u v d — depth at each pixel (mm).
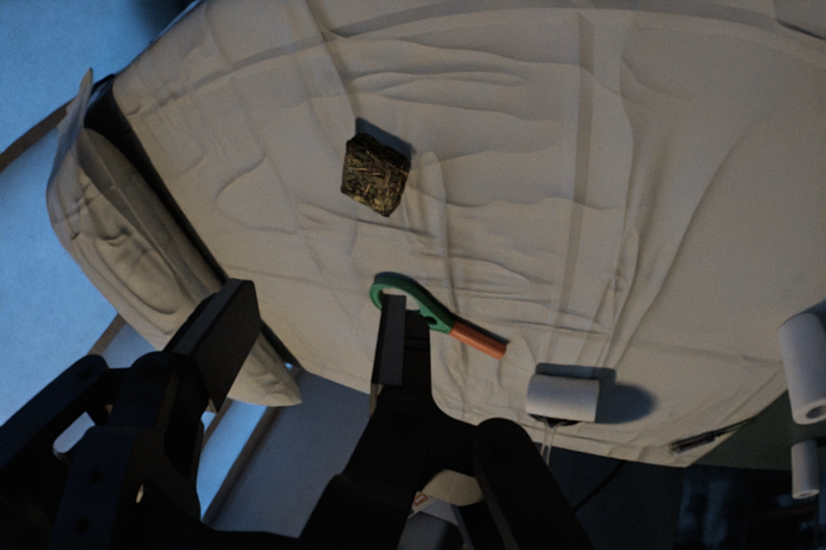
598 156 167
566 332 286
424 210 254
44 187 552
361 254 326
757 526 1021
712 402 262
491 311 308
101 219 317
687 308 206
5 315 483
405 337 89
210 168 324
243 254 435
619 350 272
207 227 426
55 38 446
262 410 1430
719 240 159
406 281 325
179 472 60
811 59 63
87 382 53
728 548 3562
